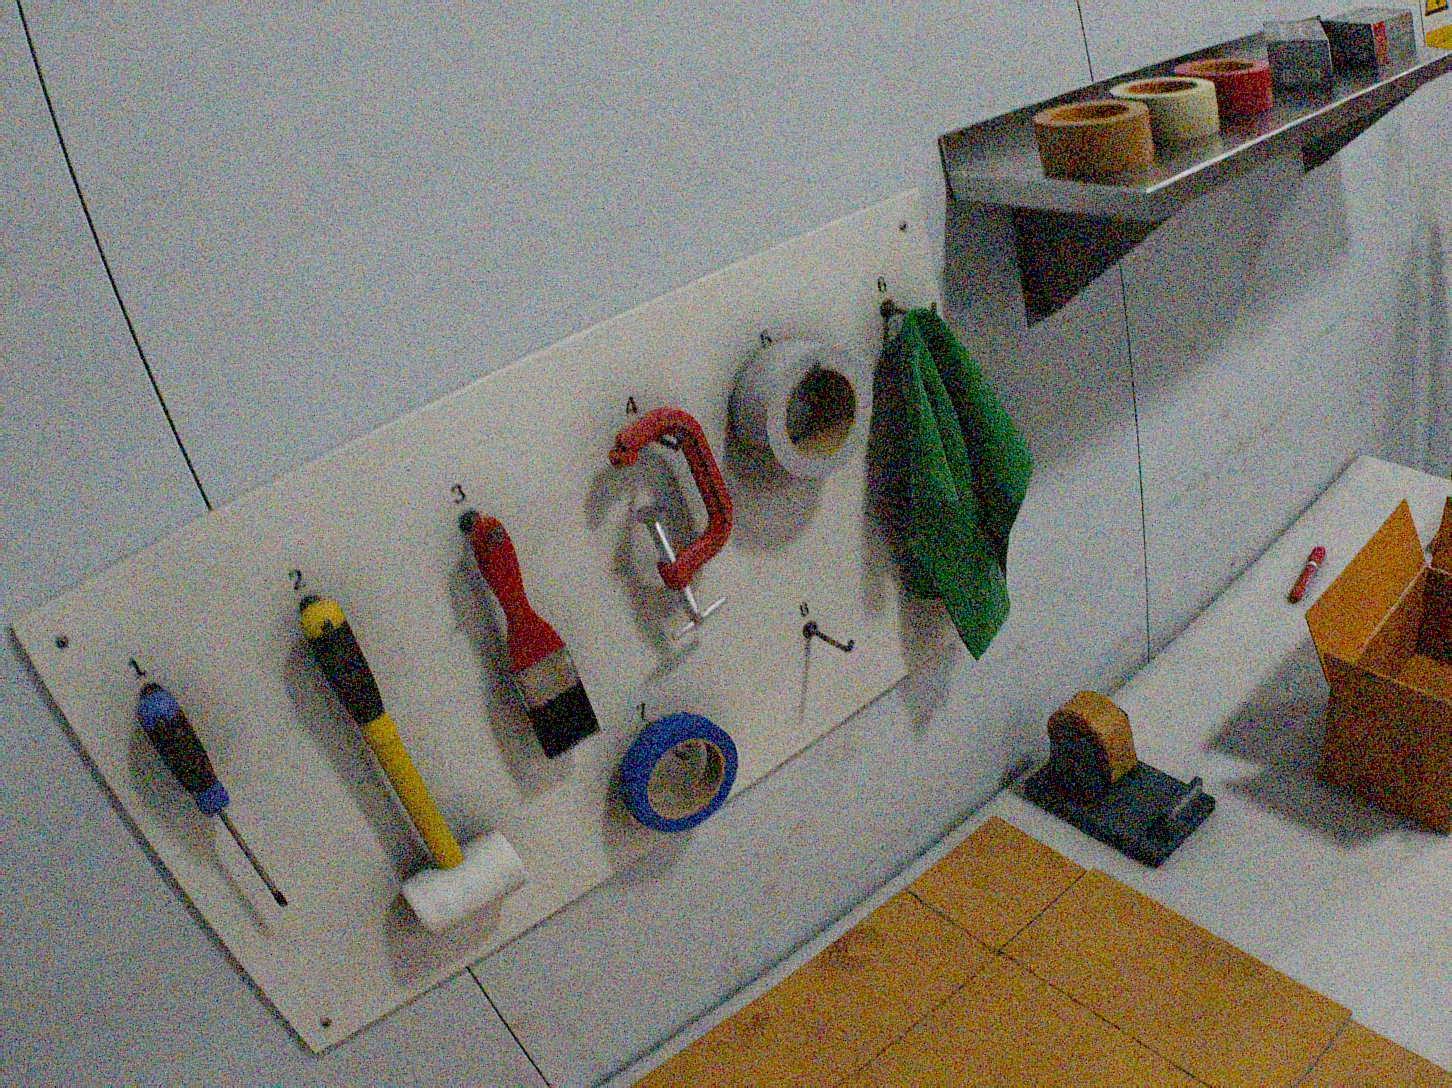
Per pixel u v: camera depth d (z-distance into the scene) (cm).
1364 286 167.5
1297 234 148.6
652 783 102.7
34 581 67.3
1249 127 98.8
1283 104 105.6
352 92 71.4
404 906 90.6
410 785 83.1
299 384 75.5
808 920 123.9
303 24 67.8
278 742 80.2
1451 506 123.2
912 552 110.6
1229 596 156.5
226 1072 85.3
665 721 98.2
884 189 100.7
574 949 104.7
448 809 90.7
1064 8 108.2
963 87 102.9
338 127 71.6
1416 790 107.6
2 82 57.0
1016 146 108.3
